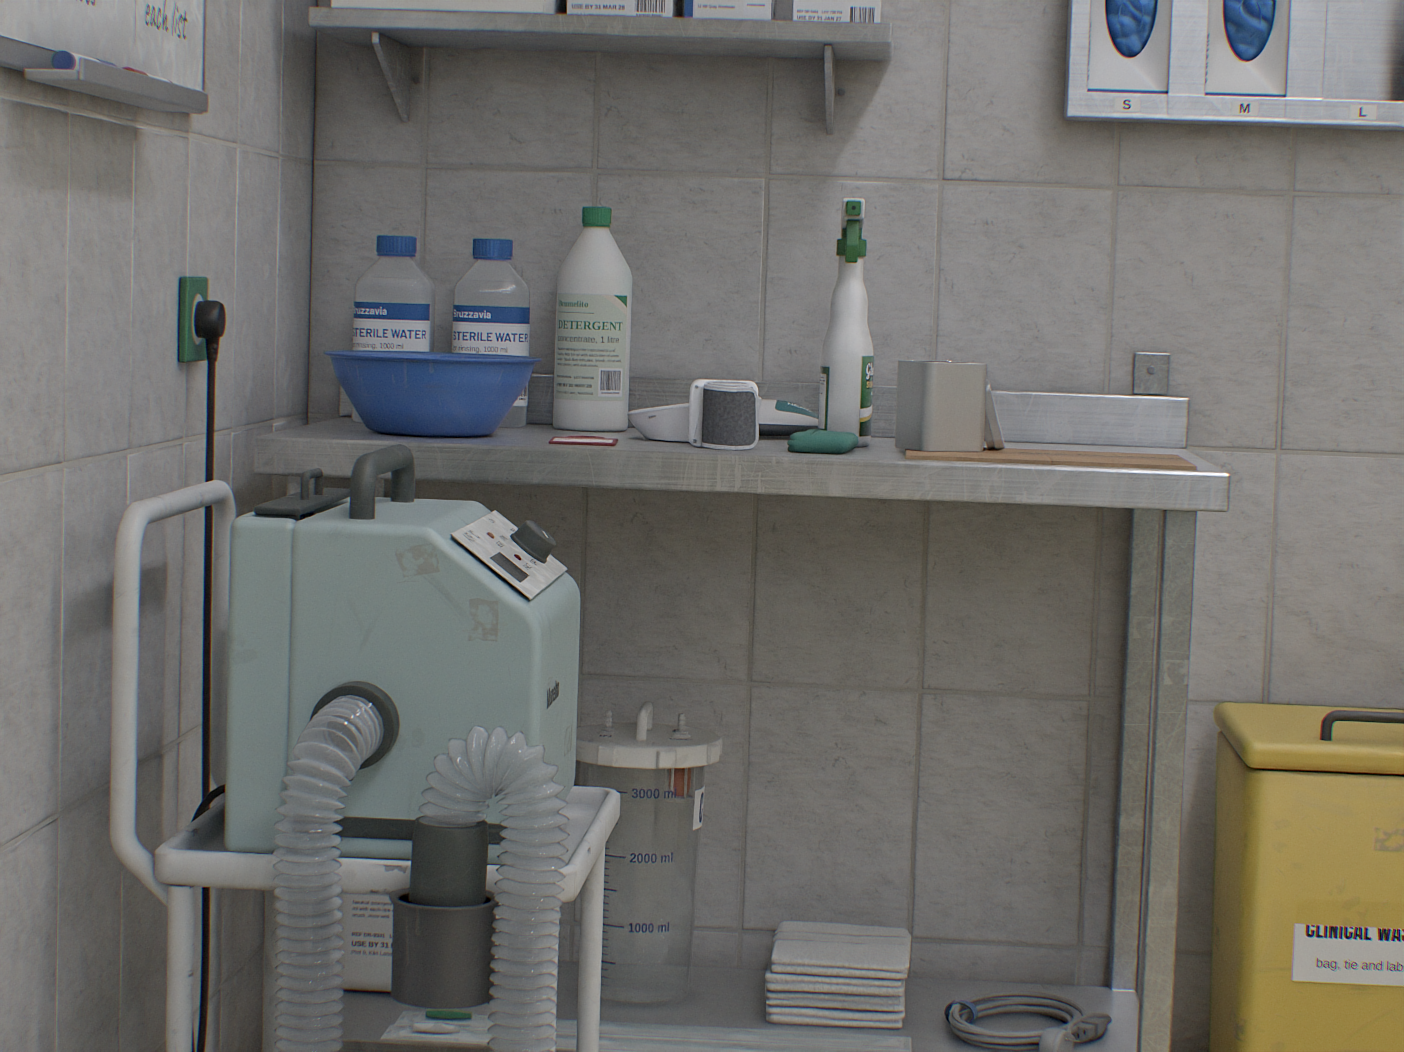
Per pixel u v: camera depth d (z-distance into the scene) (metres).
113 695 2.396
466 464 2.921
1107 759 3.363
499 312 3.235
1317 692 3.339
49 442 2.361
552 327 3.365
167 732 2.789
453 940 2.278
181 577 2.826
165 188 2.699
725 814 3.400
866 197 3.327
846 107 3.320
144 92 2.372
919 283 3.331
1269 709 3.238
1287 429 3.316
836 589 3.368
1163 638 2.917
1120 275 3.315
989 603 3.357
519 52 3.341
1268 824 3.007
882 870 3.392
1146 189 3.306
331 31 3.163
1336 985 3.019
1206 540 3.333
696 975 3.352
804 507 3.362
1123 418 3.310
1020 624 3.357
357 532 2.403
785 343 3.348
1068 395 3.312
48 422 2.356
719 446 2.963
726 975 3.357
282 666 2.417
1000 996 3.225
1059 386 3.330
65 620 2.429
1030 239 3.318
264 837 2.430
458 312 3.238
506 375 3.003
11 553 2.272
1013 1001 3.214
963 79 3.308
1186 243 3.307
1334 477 3.317
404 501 2.640
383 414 3.004
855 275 3.112
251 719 2.422
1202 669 3.346
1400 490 3.313
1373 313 3.298
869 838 3.390
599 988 2.763
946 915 3.391
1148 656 3.313
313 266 3.380
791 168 3.331
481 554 2.427
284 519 2.417
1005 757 3.371
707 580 3.378
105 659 2.558
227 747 2.428
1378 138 3.282
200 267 2.847
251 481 3.111
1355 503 3.318
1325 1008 3.023
